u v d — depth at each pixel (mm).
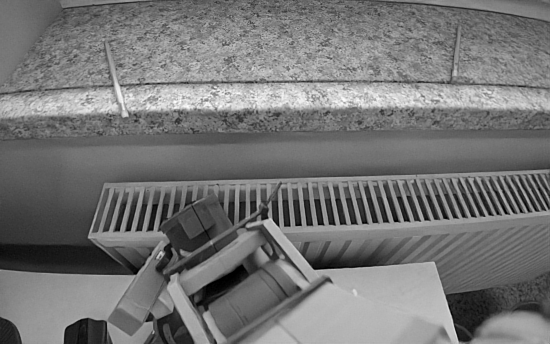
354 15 451
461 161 506
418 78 359
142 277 247
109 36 400
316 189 460
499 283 885
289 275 177
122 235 390
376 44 402
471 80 363
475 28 453
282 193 464
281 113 321
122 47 382
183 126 329
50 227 642
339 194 476
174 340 247
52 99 319
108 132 330
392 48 398
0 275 379
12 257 816
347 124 341
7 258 826
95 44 388
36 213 585
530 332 55
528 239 521
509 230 467
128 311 216
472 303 1076
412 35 423
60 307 363
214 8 451
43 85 334
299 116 326
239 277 236
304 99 328
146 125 325
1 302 356
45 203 551
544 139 466
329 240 432
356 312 110
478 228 438
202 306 239
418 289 396
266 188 452
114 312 215
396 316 96
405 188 472
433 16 467
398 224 413
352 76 355
